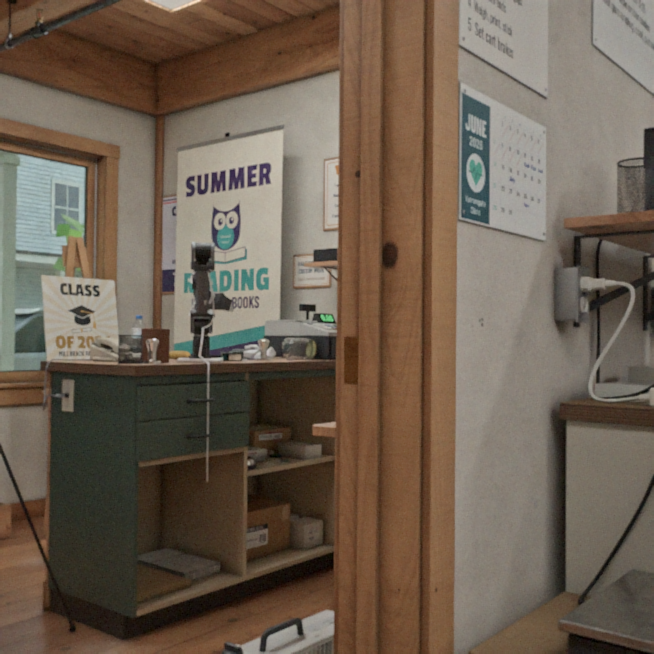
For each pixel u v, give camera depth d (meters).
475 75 1.233
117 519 2.627
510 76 1.329
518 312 1.353
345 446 1.181
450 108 1.140
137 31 4.444
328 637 1.549
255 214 4.246
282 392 3.638
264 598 3.048
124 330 4.866
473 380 1.226
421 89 1.109
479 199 1.234
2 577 3.278
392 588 1.123
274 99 4.428
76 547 2.771
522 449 1.364
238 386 2.925
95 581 2.697
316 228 4.217
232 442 2.900
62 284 4.218
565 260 1.516
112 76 4.718
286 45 4.284
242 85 4.492
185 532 3.175
